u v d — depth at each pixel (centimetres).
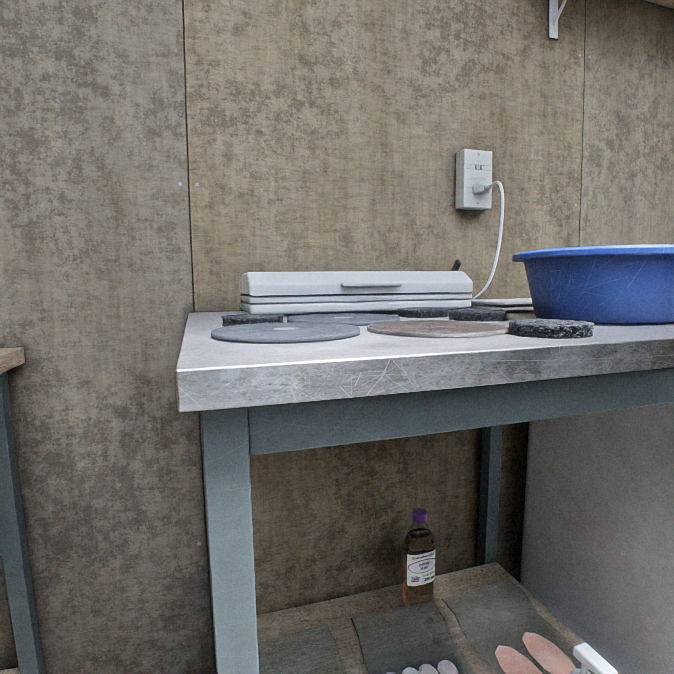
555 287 56.0
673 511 68.5
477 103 97.5
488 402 38.3
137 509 86.0
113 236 79.5
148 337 83.2
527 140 102.2
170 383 85.2
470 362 33.8
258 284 66.3
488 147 99.4
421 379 32.7
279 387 29.7
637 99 110.4
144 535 86.9
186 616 91.2
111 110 77.1
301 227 89.2
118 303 81.0
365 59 89.1
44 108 74.1
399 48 90.9
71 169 76.3
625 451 76.6
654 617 71.8
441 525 107.1
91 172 77.3
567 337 40.2
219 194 84.0
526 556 102.1
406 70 91.9
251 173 85.3
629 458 75.9
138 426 84.4
